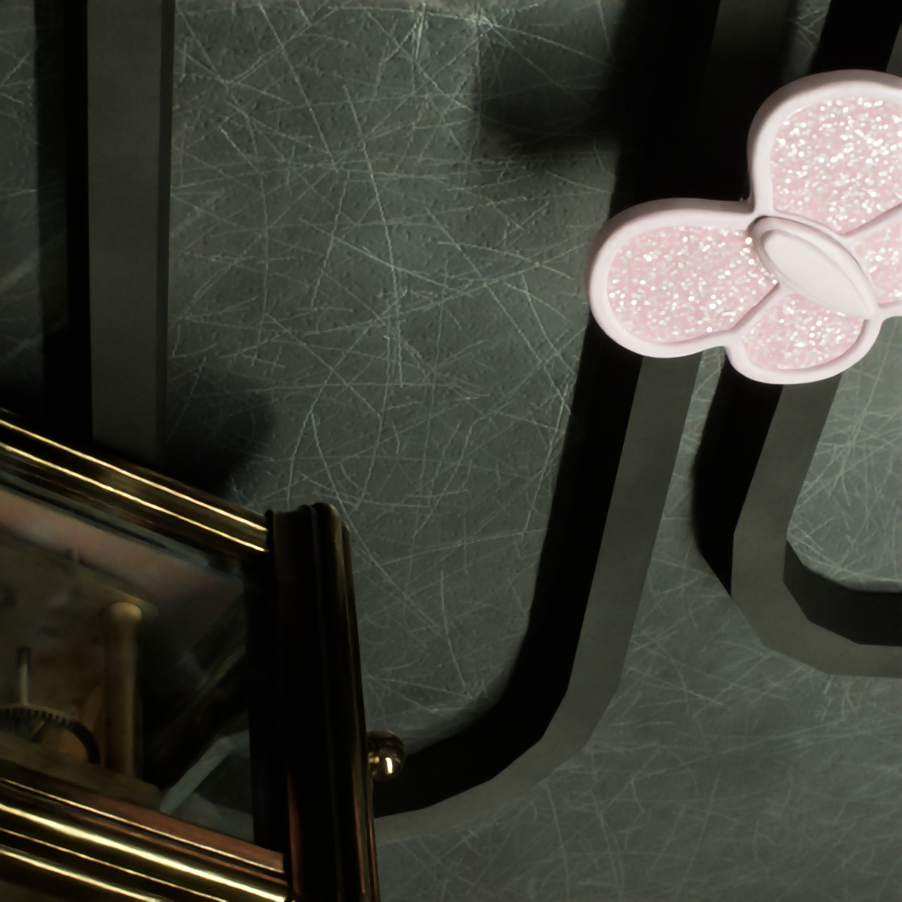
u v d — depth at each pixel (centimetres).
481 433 33.0
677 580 36.4
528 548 35.1
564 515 34.7
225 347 30.8
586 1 27.4
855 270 28.0
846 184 27.2
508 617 36.3
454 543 34.7
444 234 29.9
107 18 25.2
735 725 39.8
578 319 31.6
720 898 44.4
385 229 29.7
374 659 36.5
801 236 27.4
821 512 35.7
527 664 37.3
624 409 31.9
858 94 26.1
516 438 33.2
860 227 27.7
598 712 37.0
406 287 30.5
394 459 33.0
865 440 34.6
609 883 43.1
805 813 42.5
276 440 32.3
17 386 30.6
